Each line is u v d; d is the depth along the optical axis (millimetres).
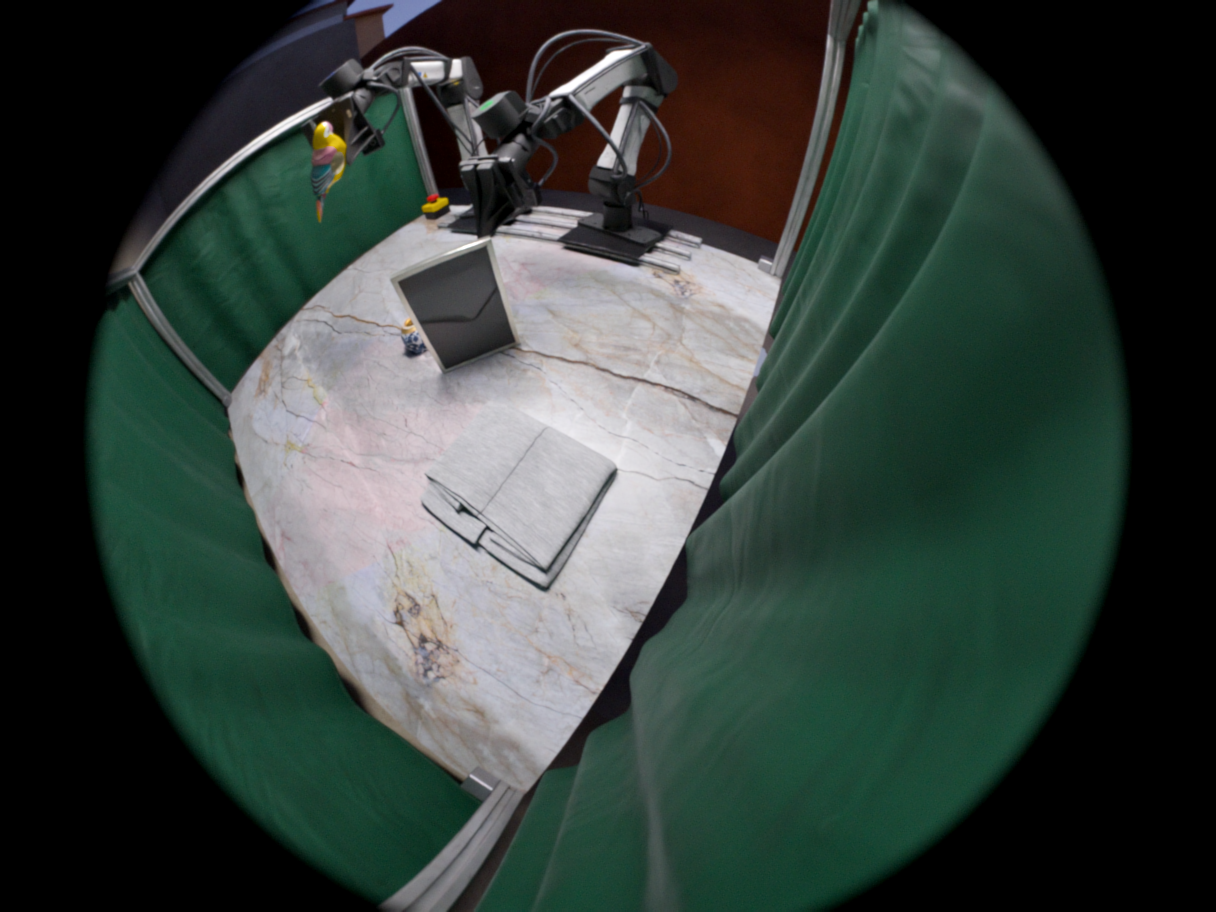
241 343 489
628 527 344
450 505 347
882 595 55
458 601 301
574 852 59
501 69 1673
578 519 330
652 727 117
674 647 198
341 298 627
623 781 118
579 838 70
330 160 205
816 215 389
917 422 56
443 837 92
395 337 516
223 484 291
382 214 734
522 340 490
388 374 469
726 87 1320
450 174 3197
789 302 421
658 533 340
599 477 350
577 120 346
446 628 285
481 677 260
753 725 59
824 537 96
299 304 639
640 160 2232
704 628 179
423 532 339
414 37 1140
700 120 1673
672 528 342
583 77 299
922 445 54
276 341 577
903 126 58
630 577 317
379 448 397
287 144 287
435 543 333
